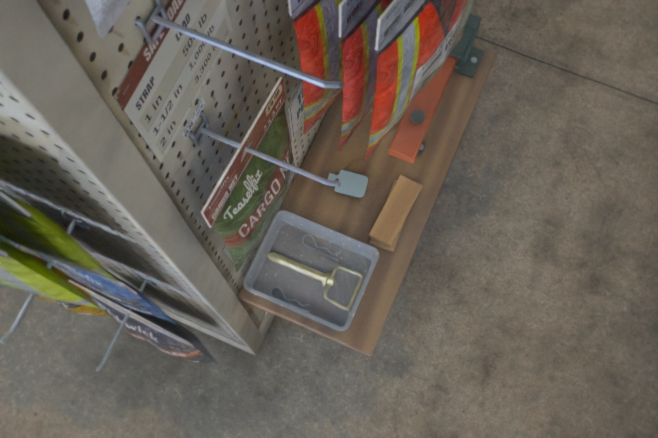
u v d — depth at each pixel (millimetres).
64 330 1717
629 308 1720
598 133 1867
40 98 442
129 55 537
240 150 715
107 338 1710
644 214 1795
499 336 1702
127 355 1697
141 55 553
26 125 503
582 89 1909
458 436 1630
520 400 1654
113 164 574
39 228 574
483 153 1853
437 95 1226
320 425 1641
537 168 1838
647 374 1670
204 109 731
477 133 1871
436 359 1686
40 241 618
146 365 1689
